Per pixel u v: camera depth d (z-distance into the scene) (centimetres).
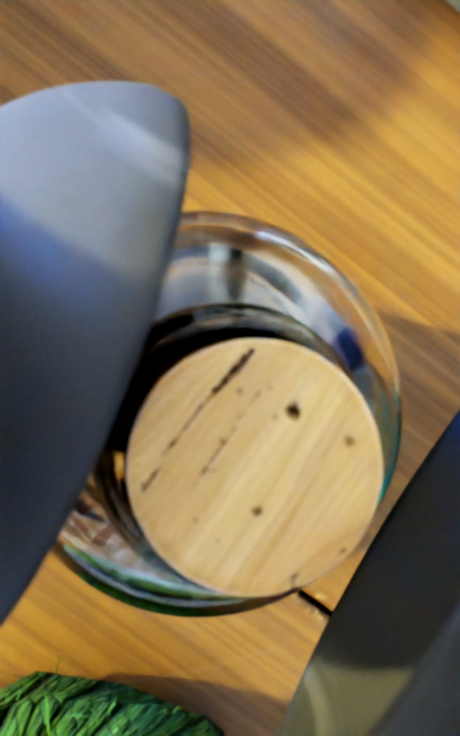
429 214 15.9
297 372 5.6
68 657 15.6
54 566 15.5
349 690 8.0
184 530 5.5
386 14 15.7
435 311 16.0
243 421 5.5
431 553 8.5
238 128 15.5
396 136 15.8
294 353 5.6
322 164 15.7
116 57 15.3
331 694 8.0
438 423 16.1
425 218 15.9
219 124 15.5
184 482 5.5
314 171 15.7
